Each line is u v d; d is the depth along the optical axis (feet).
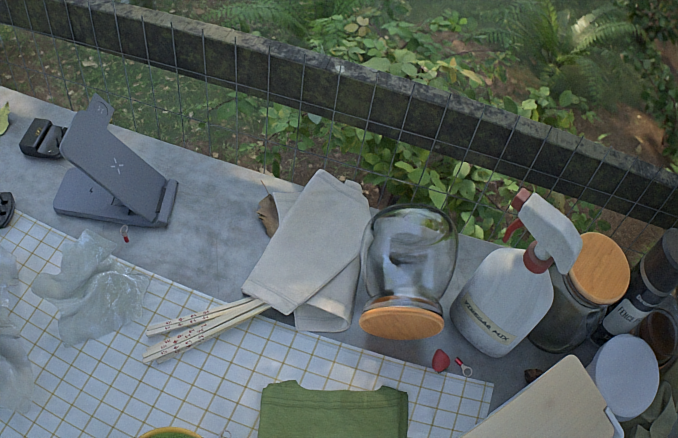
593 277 1.495
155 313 2.006
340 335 1.912
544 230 1.400
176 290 2.085
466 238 2.203
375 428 1.584
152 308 2.023
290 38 8.212
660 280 1.332
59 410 1.682
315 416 1.640
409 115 2.277
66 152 2.076
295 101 2.523
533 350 1.749
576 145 1.977
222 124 6.835
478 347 1.777
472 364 1.752
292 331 1.934
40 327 1.944
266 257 2.129
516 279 1.534
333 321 1.951
